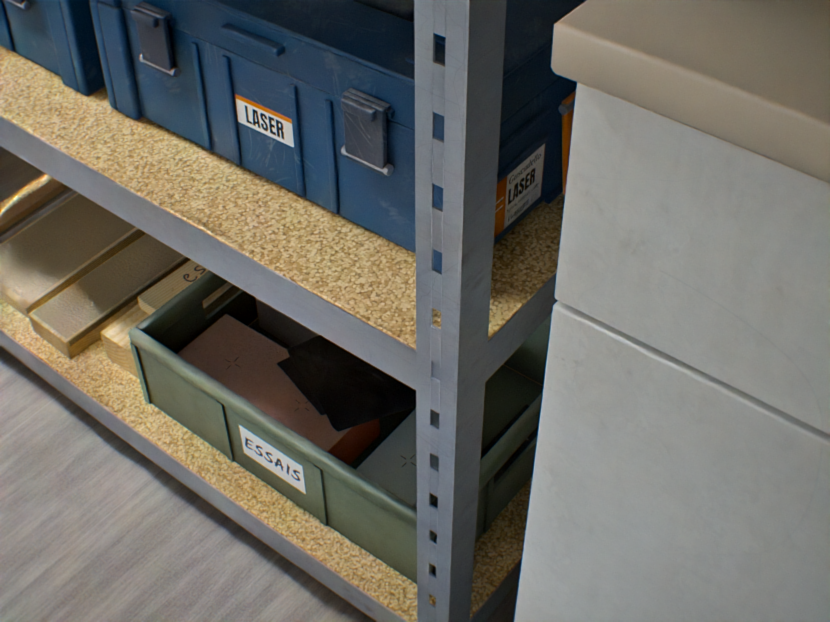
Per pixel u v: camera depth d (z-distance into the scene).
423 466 0.815
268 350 1.177
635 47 0.457
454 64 0.568
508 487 1.069
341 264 0.804
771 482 0.565
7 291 1.314
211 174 0.889
